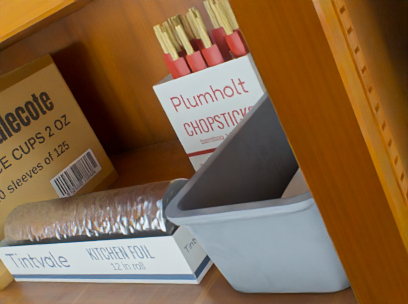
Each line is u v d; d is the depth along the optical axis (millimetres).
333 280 385
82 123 870
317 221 357
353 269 306
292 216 360
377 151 265
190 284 498
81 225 572
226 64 627
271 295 428
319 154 276
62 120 836
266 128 575
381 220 278
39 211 637
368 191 273
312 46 246
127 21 879
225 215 378
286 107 271
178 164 834
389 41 364
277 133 591
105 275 572
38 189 772
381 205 274
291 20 244
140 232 516
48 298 609
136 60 915
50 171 796
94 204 568
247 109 647
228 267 428
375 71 326
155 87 702
